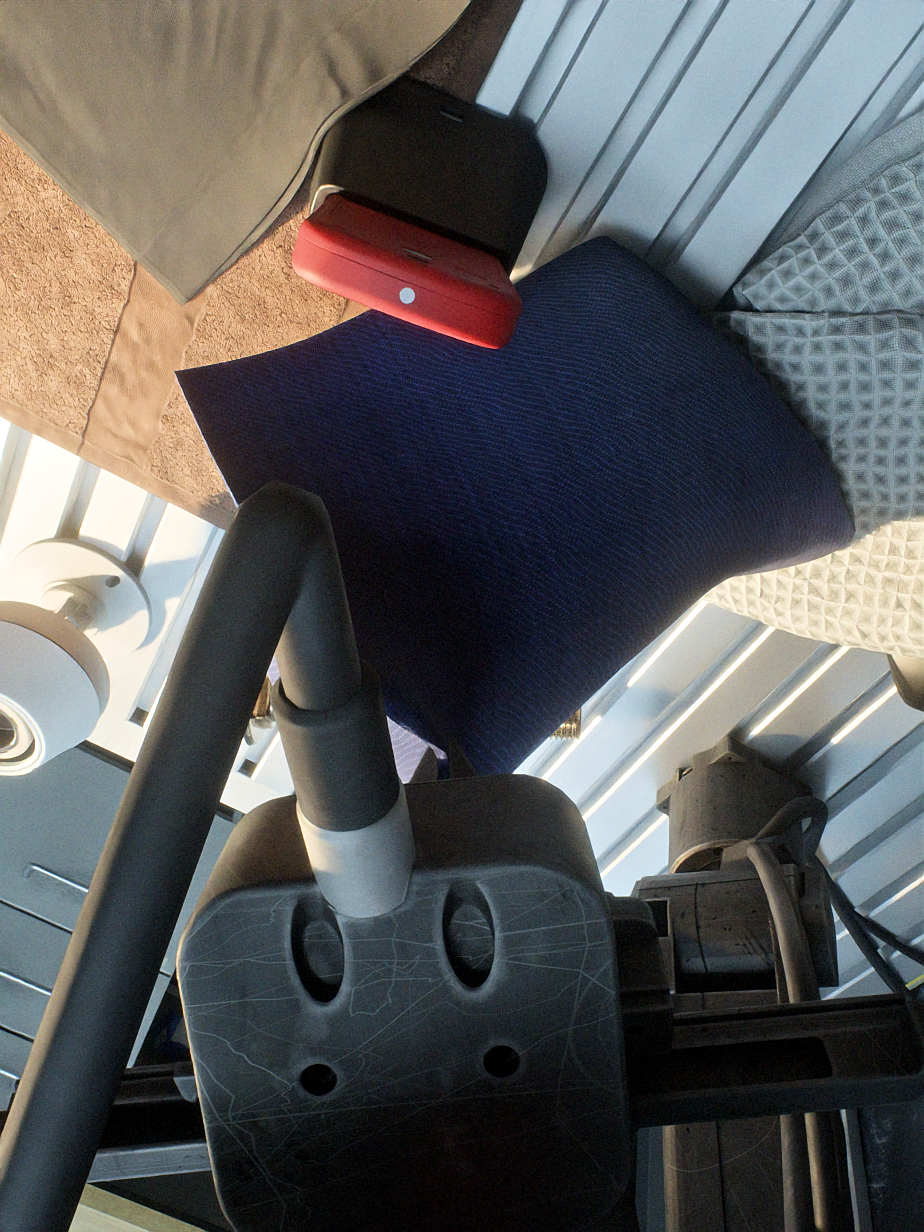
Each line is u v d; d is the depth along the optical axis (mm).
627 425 316
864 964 597
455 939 115
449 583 290
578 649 296
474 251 328
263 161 363
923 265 337
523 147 346
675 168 353
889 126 335
